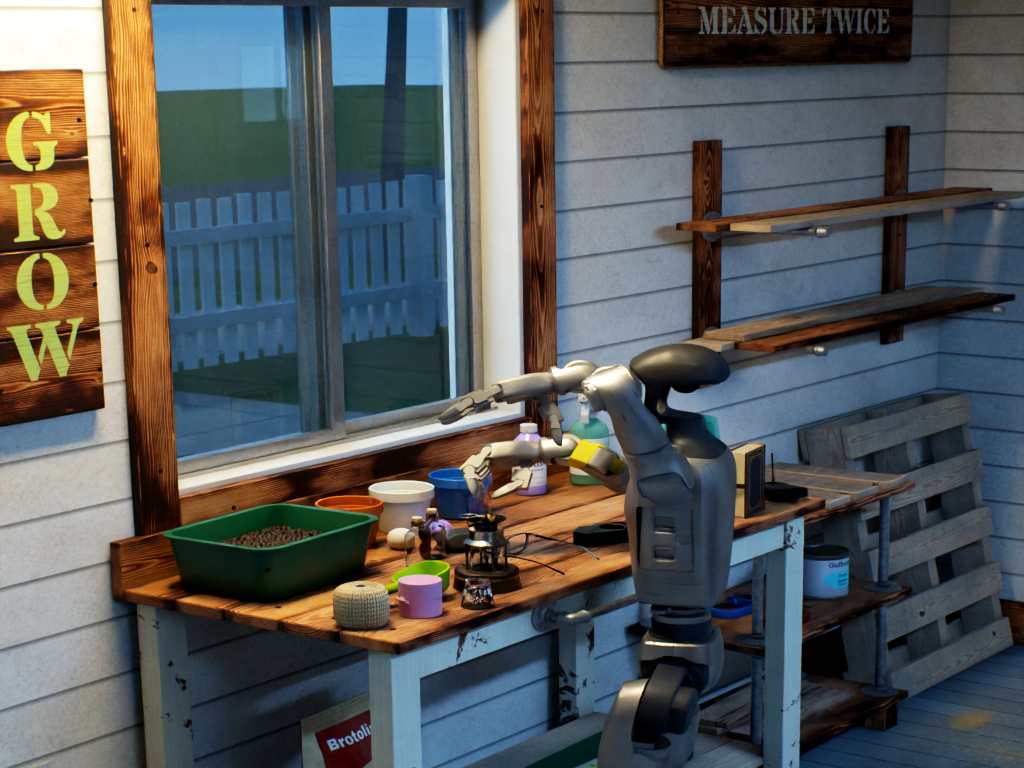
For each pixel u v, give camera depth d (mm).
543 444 3389
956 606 5118
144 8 3128
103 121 3123
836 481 4561
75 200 3081
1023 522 5324
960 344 5318
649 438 2995
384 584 3268
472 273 3980
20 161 2991
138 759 3367
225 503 3409
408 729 3045
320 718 3302
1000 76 5108
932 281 5278
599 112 4083
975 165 5193
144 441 3252
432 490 3600
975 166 5194
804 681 4740
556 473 4097
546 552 3463
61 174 3053
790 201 4687
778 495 3797
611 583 3410
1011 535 5351
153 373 3246
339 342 3680
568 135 4016
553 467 4087
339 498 3544
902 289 5116
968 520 5198
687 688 3164
